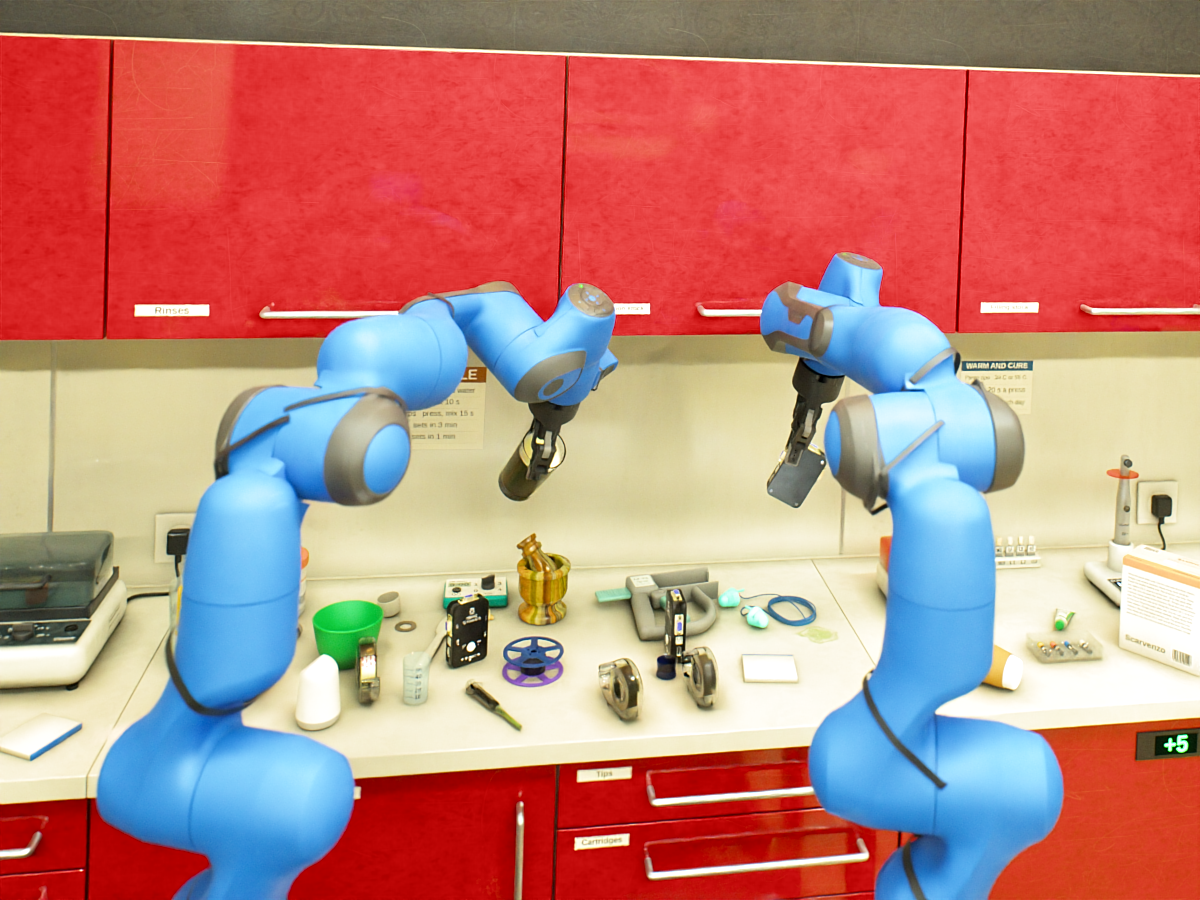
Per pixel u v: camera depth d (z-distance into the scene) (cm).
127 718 165.1
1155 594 191.6
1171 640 189.9
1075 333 234.0
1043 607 208.8
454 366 138.1
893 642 120.8
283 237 174.9
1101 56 234.0
